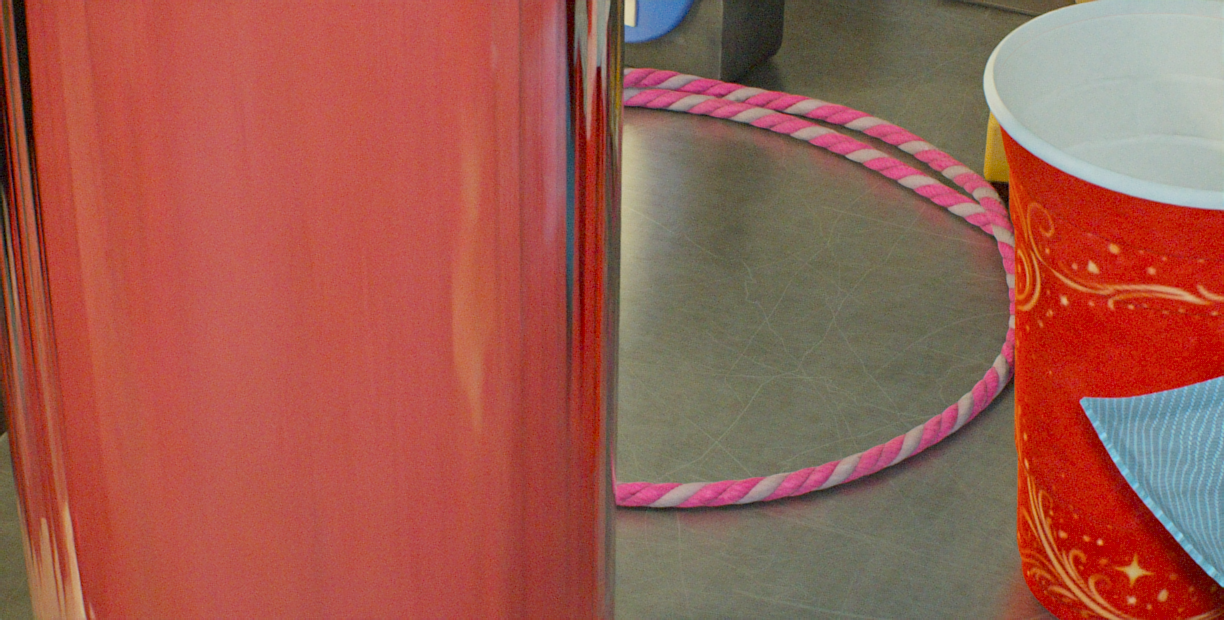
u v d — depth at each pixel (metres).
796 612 0.530
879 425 0.585
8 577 0.533
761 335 0.615
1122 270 0.470
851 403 0.592
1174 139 0.525
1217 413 0.467
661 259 0.643
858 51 0.738
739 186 0.673
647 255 0.644
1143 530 0.502
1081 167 0.459
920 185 0.668
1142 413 0.457
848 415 0.588
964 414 0.582
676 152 0.687
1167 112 0.524
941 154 0.678
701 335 0.615
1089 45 0.516
